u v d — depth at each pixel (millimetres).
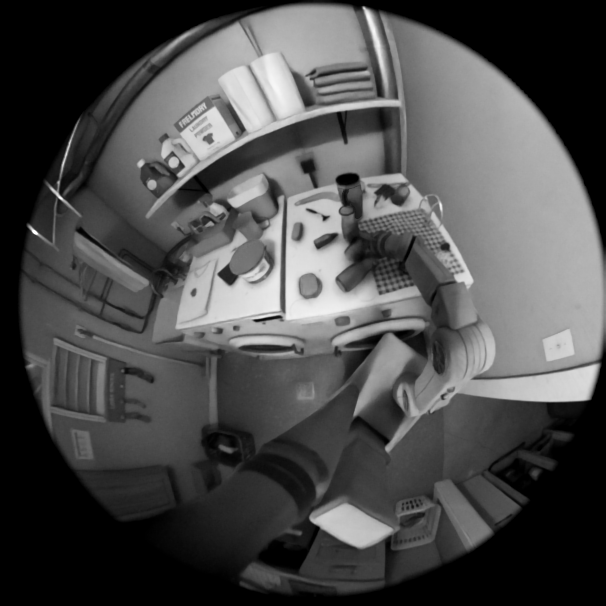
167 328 1171
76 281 399
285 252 765
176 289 1116
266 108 360
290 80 266
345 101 355
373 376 496
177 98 272
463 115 200
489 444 612
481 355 124
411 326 689
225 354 1758
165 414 920
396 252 290
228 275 676
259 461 57
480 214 389
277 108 363
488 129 152
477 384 502
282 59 182
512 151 124
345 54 222
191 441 1033
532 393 174
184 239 1174
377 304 519
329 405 196
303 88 410
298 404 1343
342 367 1374
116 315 737
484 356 122
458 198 483
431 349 187
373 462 239
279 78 247
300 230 697
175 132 447
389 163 741
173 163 487
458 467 650
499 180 231
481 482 392
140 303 978
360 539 70
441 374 157
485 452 593
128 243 861
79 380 308
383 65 222
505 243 307
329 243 655
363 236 401
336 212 719
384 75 272
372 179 762
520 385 237
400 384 392
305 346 1278
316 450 78
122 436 454
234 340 905
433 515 427
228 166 764
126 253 849
